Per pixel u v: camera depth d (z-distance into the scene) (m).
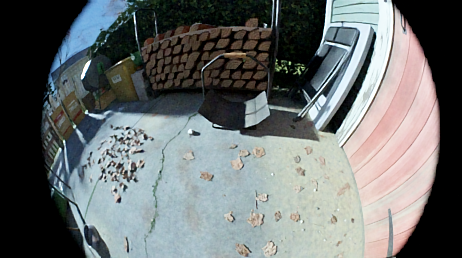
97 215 0.208
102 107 1.085
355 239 0.215
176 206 0.414
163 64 0.846
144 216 0.341
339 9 0.369
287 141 0.704
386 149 0.262
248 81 0.914
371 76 0.332
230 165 0.586
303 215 0.389
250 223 0.385
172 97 1.129
